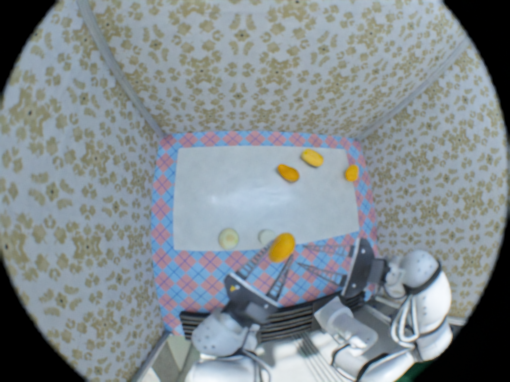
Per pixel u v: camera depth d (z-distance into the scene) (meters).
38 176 0.079
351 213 0.609
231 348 0.161
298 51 0.292
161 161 0.595
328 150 0.690
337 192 0.631
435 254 0.223
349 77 0.350
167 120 0.536
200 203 0.563
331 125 0.629
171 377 0.288
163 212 0.537
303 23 0.212
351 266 0.240
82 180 0.201
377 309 0.757
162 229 0.517
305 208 0.596
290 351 0.742
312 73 0.361
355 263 0.232
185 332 0.375
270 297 0.255
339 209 0.609
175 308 0.422
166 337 0.329
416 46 0.136
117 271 0.265
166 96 0.413
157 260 0.478
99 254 0.218
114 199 0.317
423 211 0.330
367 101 0.440
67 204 0.151
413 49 0.152
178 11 0.164
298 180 0.628
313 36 0.242
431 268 0.093
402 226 0.434
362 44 0.225
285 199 0.599
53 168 0.117
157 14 0.154
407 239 0.391
